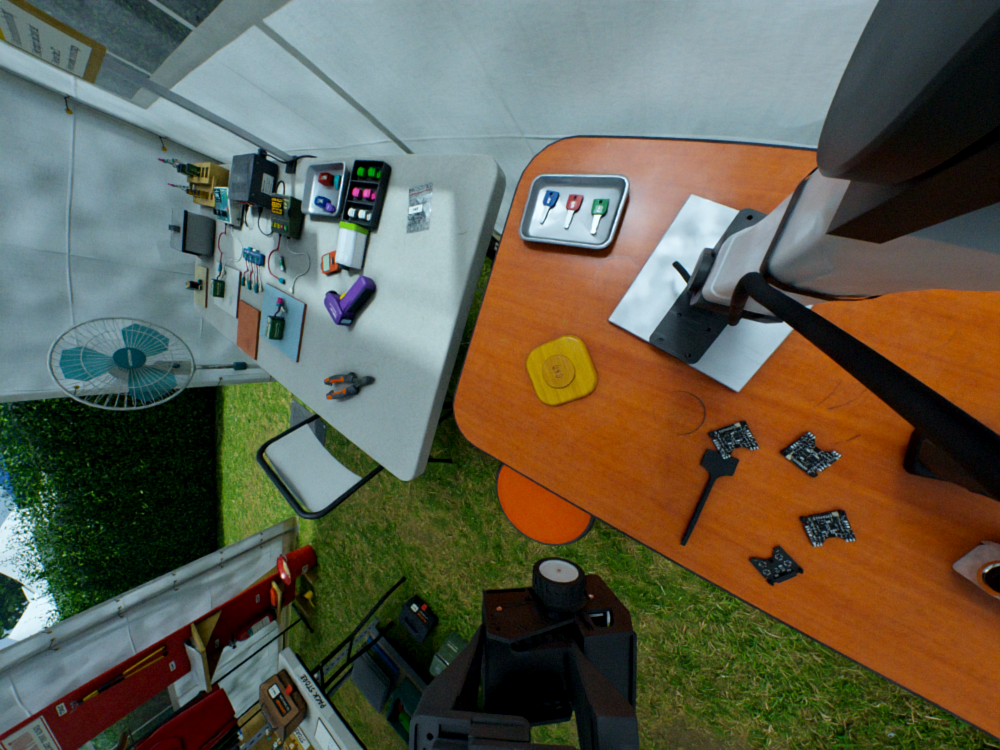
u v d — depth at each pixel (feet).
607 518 1.412
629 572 3.681
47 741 3.948
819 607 1.023
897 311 0.860
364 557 6.663
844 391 0.950
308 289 2.552
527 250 1.489
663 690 3.576
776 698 2.929
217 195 3.131
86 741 4.488
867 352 0.218
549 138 1.539
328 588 7.762
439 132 1.812
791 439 1.038
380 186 1.904
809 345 0.988
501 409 1.655
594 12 0.821
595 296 1.346
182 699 6.773
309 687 3.719
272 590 7.457
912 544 0.880
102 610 4.668
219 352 5.117
